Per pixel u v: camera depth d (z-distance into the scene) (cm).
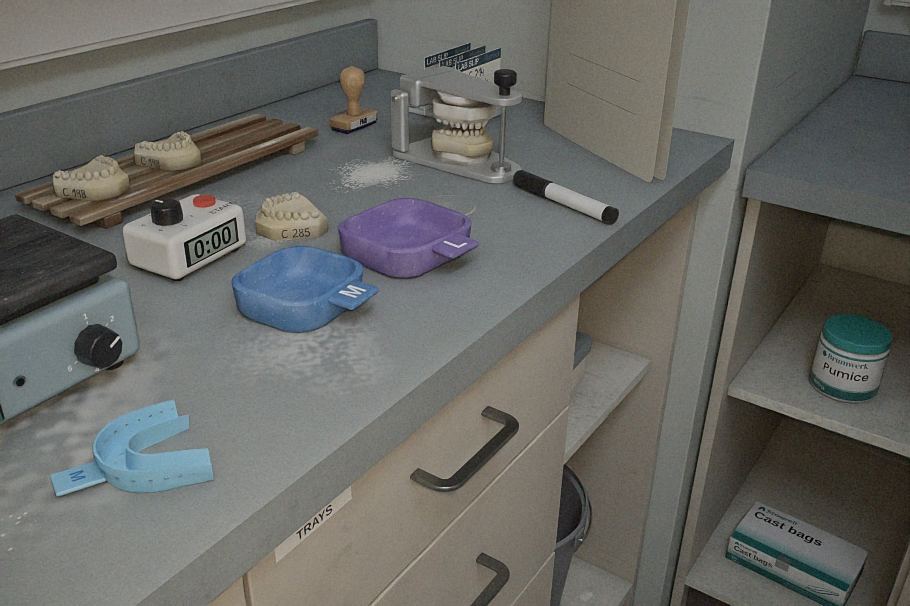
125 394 61.5
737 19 105.4
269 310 68.2
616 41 97.4
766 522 156.3
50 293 57.2
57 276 57.4
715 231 118.0
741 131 110.6
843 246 167.7
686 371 129.4
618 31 96.7
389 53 137.0
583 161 103.4
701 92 111.5
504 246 83.1
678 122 114.8
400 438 63.0
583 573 151.9
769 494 170.1
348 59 132.1
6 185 93.3
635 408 134.6
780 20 108.0
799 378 136.3
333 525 61.5
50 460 55.3
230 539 50.3
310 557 60.2
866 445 181.4
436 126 114.0
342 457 57.5
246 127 106.4
